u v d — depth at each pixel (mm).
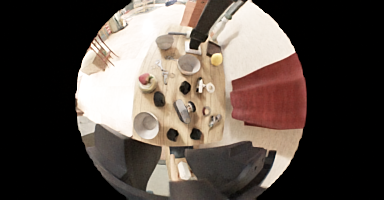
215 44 361
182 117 214
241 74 265
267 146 100
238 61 272
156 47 260
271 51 81
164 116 255
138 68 893
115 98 720
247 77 156
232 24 217
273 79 75
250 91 139
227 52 346
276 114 66
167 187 334
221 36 373
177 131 250
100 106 538
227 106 359
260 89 109
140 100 230
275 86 68
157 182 372
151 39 971
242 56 240
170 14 1175
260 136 145
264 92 100
